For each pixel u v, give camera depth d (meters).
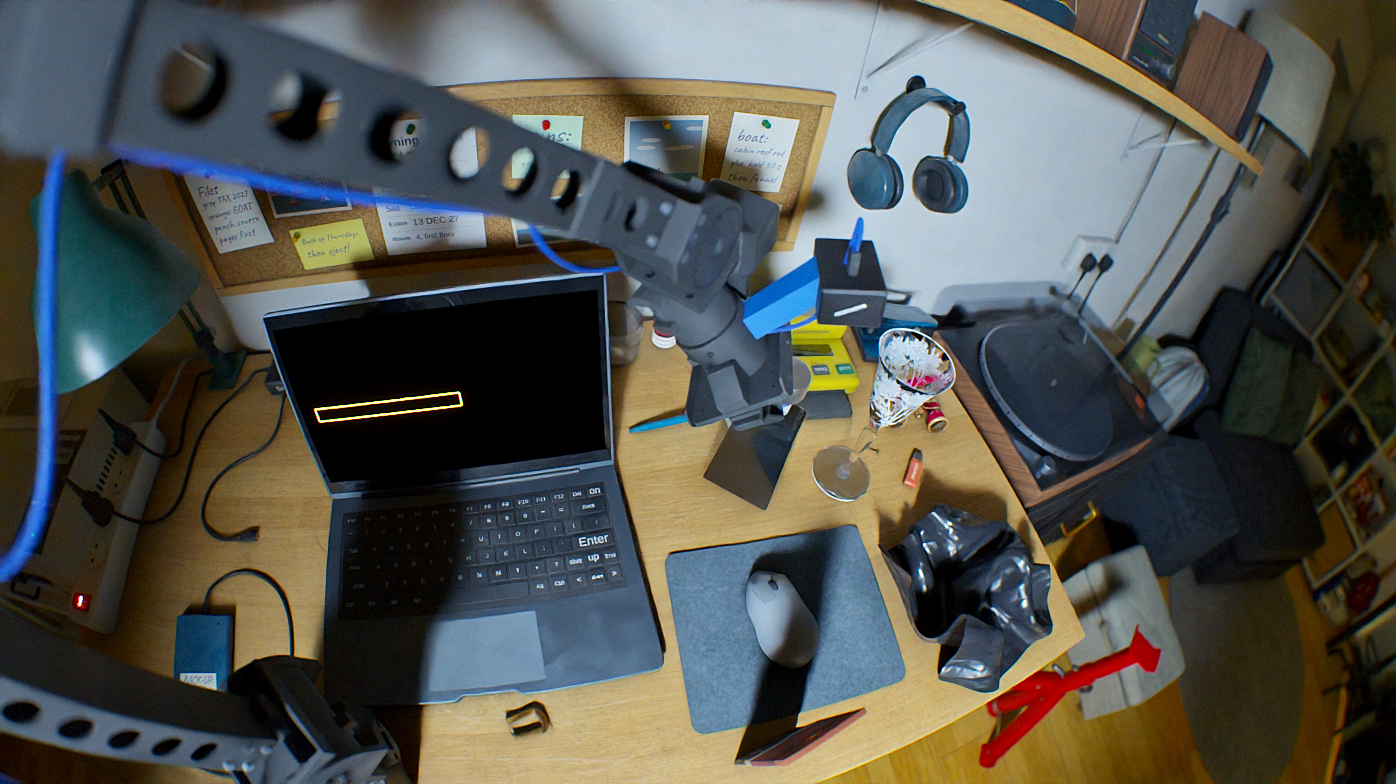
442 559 0.443
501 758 0.328
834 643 0.414
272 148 0.090
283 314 0.374
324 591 0.410
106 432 0.481
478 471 0.496
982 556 0.451
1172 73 0.319
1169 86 0.550
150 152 0.066
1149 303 1.103
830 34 0.485
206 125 0.074
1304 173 0.847
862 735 0.350
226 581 0.391
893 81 0.535
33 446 0.396
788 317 0.366
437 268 0.600
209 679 0.305
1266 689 0.591
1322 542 0.657
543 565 0.450
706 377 0.435
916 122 0.582
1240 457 0.991
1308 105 0.302
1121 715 0.774
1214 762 0.515
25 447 0.390
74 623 0.505
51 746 0.436
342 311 0.388
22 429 0.412
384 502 0.477
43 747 0.416
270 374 0.555
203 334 0.524
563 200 0.233
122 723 0.087
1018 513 0.517
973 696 0.364
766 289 0.379
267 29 0.075
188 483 0.459
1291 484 0.870
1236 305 1.063
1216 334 1.163
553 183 0.177
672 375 0.650
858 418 0.618
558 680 0.375
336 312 0.387
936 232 0.732
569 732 0.352
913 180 0.651
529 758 0.331
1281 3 0.347
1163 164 0.692
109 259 0.176
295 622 0.381
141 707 0.102
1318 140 0.794
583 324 0.451
